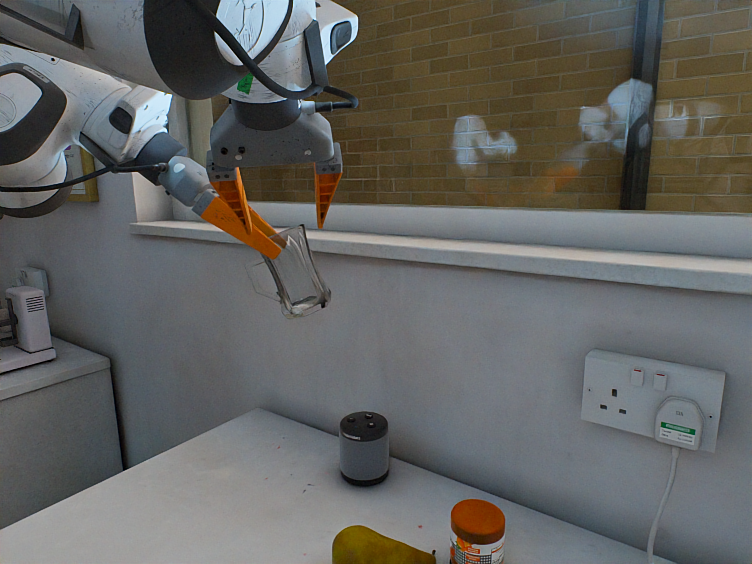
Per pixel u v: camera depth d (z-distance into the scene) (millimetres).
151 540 687
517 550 660
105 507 758
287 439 948
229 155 444
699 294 589
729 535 615
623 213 713
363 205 983
